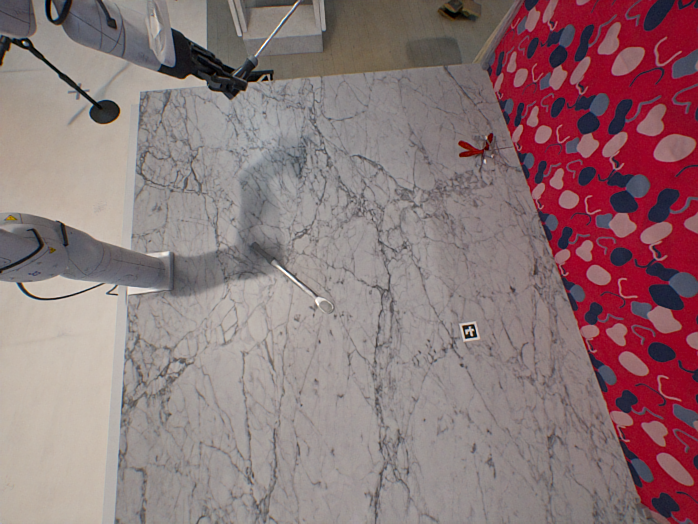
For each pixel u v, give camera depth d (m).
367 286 0.720
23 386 1.323
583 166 0.640
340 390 0.651
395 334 0.690
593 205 0.629
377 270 0.733
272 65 1.909
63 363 1.357
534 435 0.642
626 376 0.608
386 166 0.819
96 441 1.276
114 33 0.361
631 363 0.594
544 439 0.641
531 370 0.681
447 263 0.746
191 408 0.629
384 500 0.596
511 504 0.604
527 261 0.756
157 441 0.609
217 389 0.641
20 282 0.408
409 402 0.650
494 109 0.891
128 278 0.585
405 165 0.822
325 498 0.593
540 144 0.754
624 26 0.522
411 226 0.770
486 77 0.926
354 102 0.876
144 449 0.604
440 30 2.062
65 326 1.403
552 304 0.727
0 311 1.409
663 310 0.522
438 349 0.685
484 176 0.823
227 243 0.736
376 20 2.063
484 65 0.919
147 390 0.635
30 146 1.666
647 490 0.597
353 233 0.758
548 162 0.736
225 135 0.825
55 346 1.373
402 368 0.670
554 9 0.659
